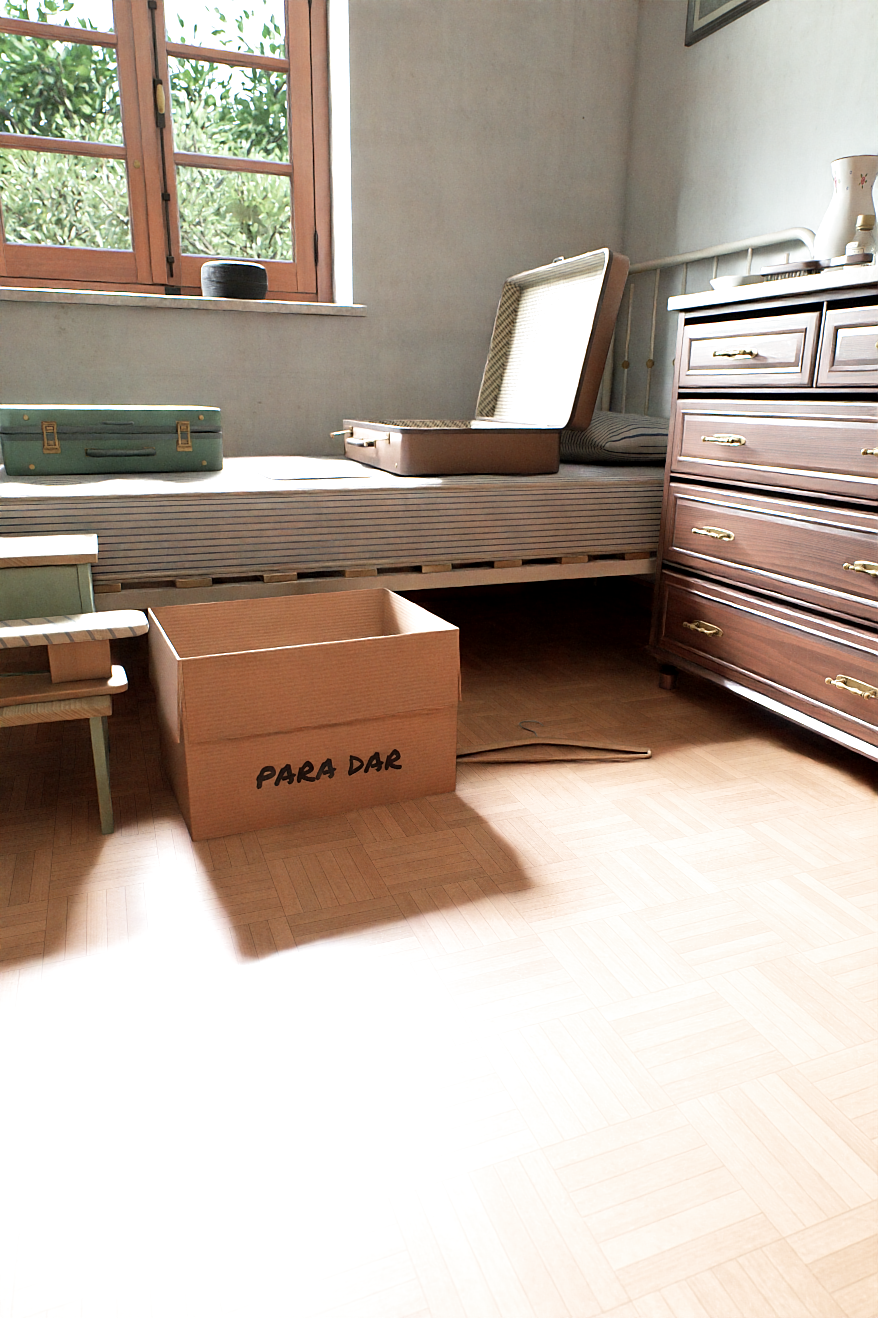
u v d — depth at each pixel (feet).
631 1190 2.488
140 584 8.398
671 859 4.275
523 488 6.300
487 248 8.689
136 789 4.949
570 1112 2.756
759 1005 3.254
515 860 4.247
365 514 5.895
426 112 8.121
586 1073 2.916
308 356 8.361
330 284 8.929
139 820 4.592
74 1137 2.639
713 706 6.409
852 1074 2.927
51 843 4.347
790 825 4.633
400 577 6.062
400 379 8.747
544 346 7.512
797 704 5.323
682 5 7.947
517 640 8.070
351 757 4.629
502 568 6.340
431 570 6.153
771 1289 2.216
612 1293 2.201
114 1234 2.337
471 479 6.229
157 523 5.424
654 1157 2.597
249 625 5.327
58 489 5.275
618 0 8.464
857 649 4.849
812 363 4.968
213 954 3.506
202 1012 3.178
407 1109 2.759
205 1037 3.055
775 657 5.458
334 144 8.409
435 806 4.793
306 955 3.508
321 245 8.792
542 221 8.813
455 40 8.035
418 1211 2.415
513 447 6.494
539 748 5.601
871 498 4.678
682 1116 2.746
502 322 8.158
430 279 8.572
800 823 4.656
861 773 5.291
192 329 7.925
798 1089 2.860
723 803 4.874
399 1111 2.751
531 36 8.267
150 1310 2.145
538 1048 3.024
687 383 6.020
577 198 8.876
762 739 5.799
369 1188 2.483
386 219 8.263
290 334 8.244
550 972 3.424
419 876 4.094
